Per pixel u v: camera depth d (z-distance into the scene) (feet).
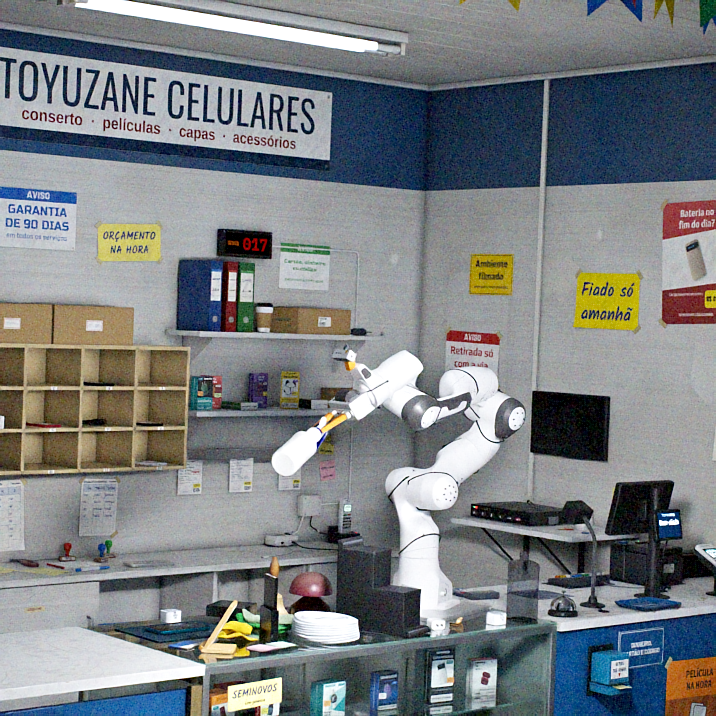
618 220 21.183
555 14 17.768
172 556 20.913
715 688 17.957
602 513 21.318
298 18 18.293
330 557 21.449
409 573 16.670
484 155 22.920
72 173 20.331
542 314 22.106
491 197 22.814
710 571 19.782
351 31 18.746
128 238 20.841
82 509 20.601
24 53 19.862
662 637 17.398
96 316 19.789
